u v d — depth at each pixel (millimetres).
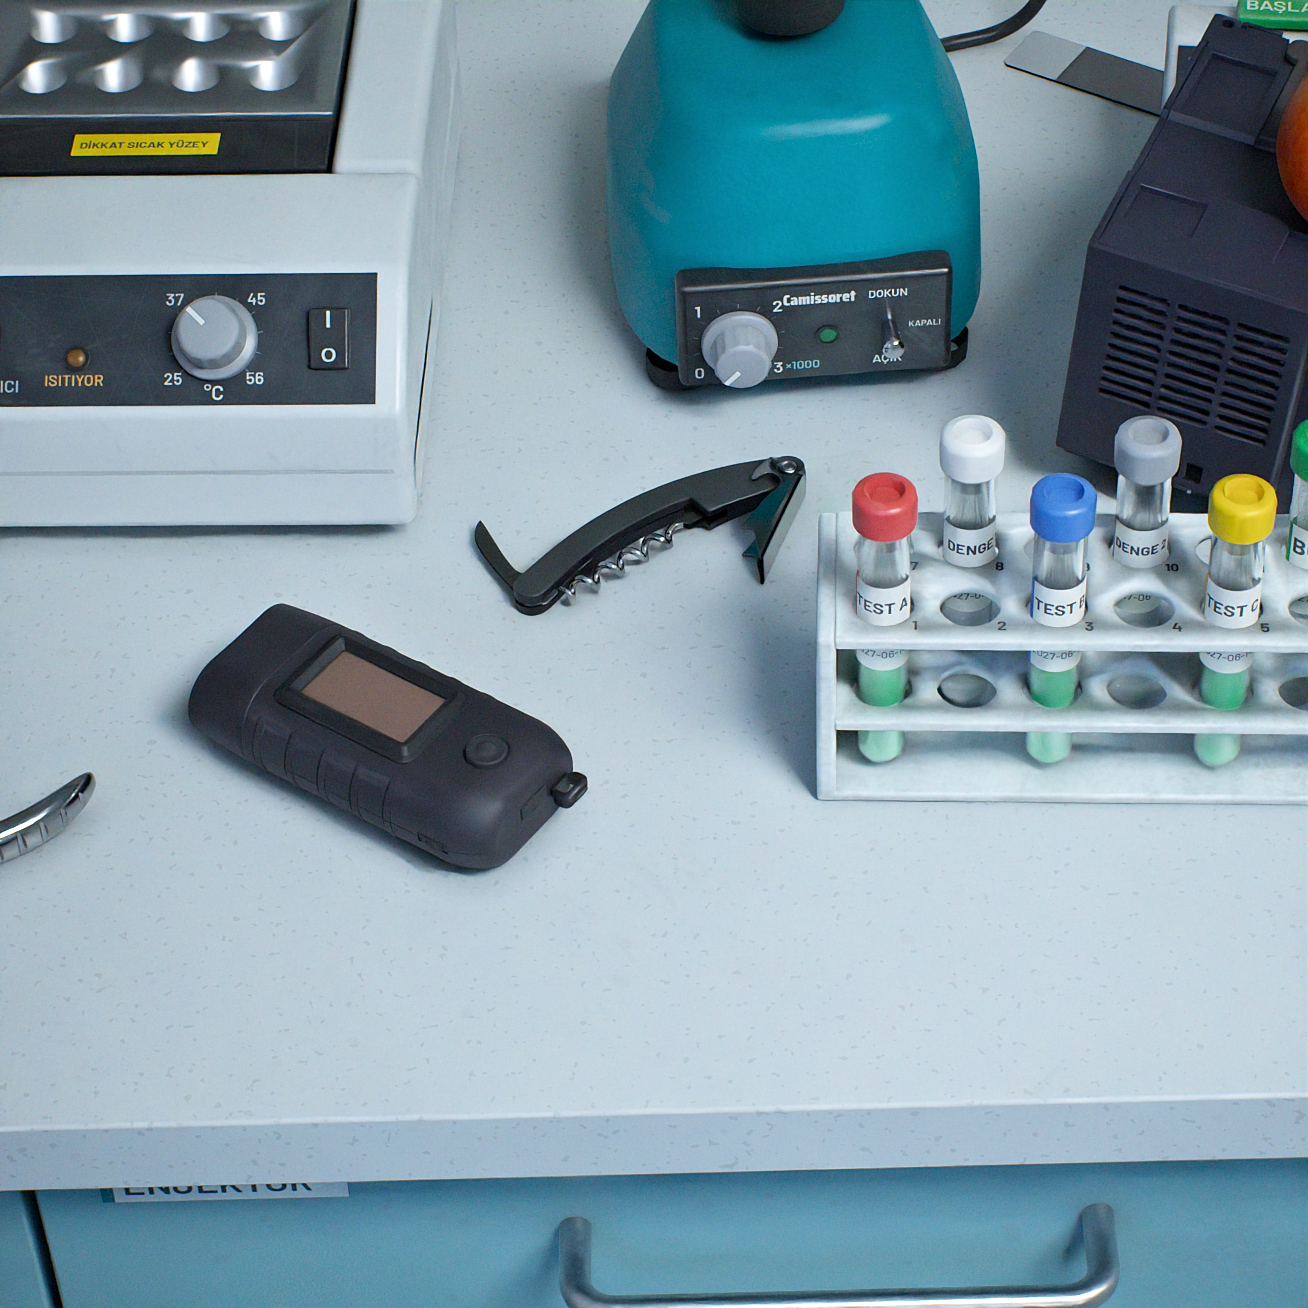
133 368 1184
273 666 1137
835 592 1100
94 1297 1141
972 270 1265
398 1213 1112
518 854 1121
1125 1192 1107
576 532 1212
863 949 1088
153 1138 1054
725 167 1220
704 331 1235
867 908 1100
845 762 1139
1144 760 1135
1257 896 1098
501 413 1272
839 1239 1122
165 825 1135
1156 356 1165
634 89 1266
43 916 1109
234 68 1266
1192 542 1110
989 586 1099
